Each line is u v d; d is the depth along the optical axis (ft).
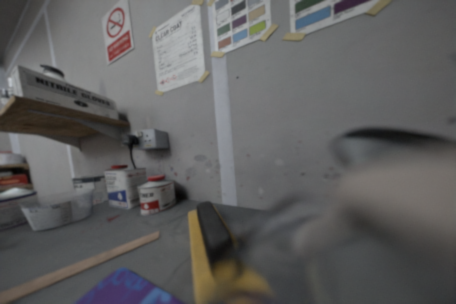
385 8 0.527
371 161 0.177
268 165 0.787
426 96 0.506
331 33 0.605
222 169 0.922
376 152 0.192
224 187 0.930
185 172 1.077
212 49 0.861
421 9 0.490
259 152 0.802
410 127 0.532
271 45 0.715
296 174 0.727
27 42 2.396
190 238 0.527
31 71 0.776
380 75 0.552
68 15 1.642
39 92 0.801
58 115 0.942
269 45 0.719
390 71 0.539
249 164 0.837
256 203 0.844
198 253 0.441
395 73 0.534
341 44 0.594
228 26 0.799
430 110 0.506
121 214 0.831
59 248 0.528
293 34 0.663
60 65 1.893
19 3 2.208
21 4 2.223
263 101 0.762
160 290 0.342
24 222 0.744
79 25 1.553
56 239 0.590
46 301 0.329
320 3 0.607
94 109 1.065
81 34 1.555
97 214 0.845
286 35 0.676
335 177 0.654
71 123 1.175
